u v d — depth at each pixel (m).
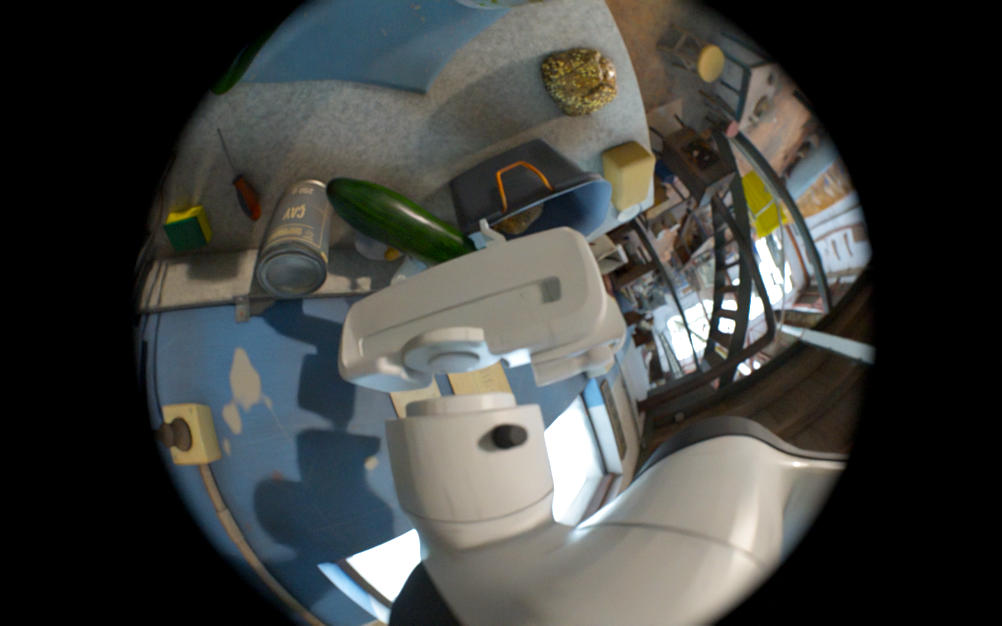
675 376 3.076
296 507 0.074
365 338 0.132
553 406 0.572
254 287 0.134
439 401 0.084
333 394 0.211
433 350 0.106
